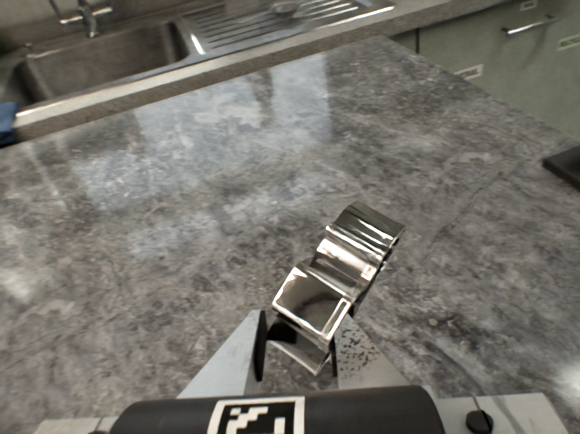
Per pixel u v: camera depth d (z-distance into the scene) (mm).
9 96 1072
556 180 492
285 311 167
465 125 604
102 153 717
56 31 1320
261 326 187
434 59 1100
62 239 561
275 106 741
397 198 513
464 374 343
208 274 471
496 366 344
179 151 680
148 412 96
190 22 1228
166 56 1311
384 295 413
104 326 441
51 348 431
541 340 354
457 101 655
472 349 358
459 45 1100
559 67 1237
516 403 110
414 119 637
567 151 507
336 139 631
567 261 407
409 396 93
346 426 86
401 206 502
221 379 153
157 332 424
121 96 896
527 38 1150
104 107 898
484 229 454
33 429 368
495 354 351
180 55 1296
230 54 971
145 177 640
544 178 497
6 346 442
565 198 468
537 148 540
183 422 92
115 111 909
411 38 1049
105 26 1336
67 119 889
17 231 591
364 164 574
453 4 1004
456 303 393
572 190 476
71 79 1267
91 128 796
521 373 336
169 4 1373
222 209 552
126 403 373
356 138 625
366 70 788
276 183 575
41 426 120
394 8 1022
